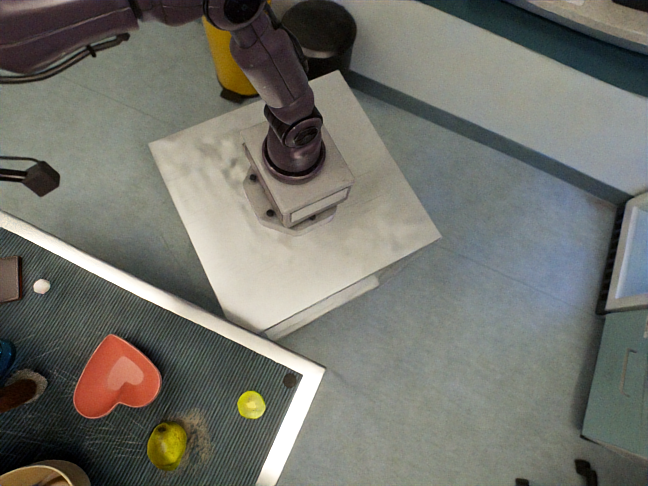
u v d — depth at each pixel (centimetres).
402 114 193.6
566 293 173.0
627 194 178.6
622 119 145.8
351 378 155.0
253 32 43.7
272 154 74.9
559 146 172.2
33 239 77.2
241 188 96.7
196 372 72.2
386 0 144.5
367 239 95.4
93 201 167.5
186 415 69.9
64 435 67.2
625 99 138.2
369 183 100.0
